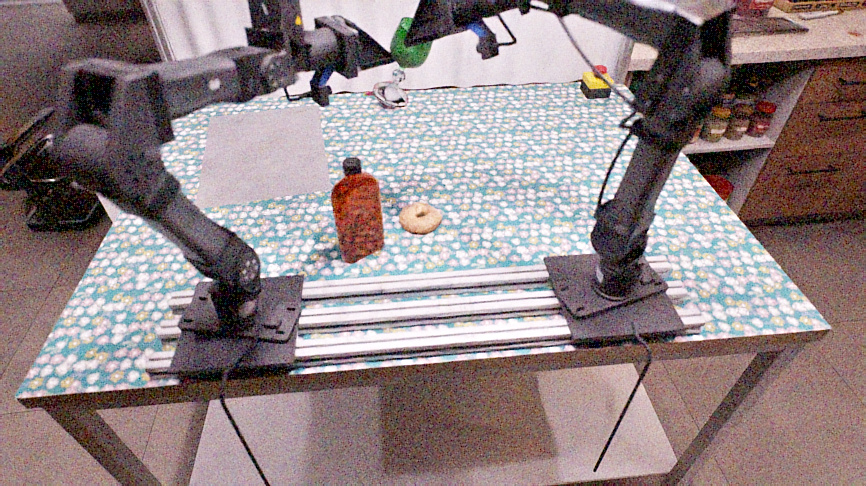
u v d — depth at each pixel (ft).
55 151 1.693
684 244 3.304
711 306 2.917
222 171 3.964
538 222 3.480
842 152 6.825
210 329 2.635
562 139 4.274
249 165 4.023
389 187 3.793
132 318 2.887
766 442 5.337
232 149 4.200
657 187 2.289
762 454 5.244
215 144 4.260
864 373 5.942
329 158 4.090
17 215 8.241
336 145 4.234
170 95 1.825
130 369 2.637
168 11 4.334
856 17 6.328
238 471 4.411
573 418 4.749
